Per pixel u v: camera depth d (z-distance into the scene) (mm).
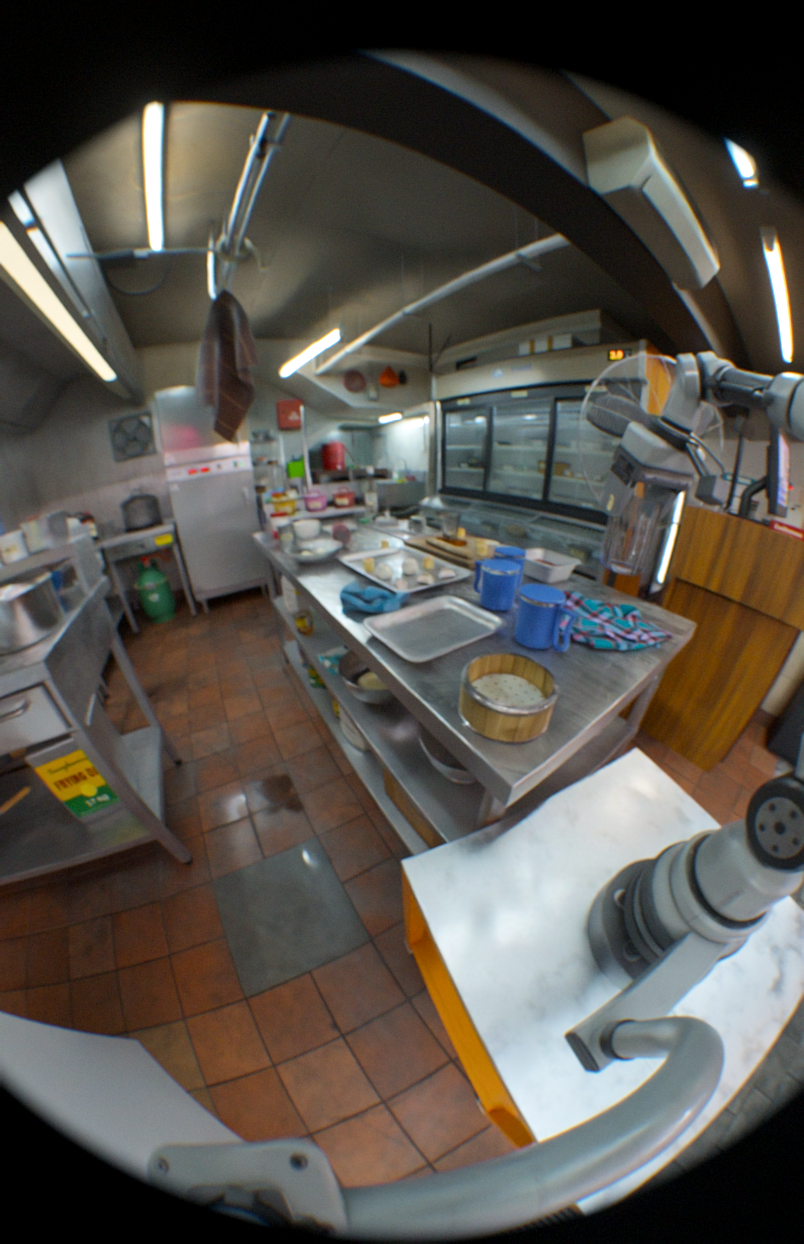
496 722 390
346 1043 513
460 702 451
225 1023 509
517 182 382
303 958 709
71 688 574
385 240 1115
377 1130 311
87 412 1842
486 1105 294
